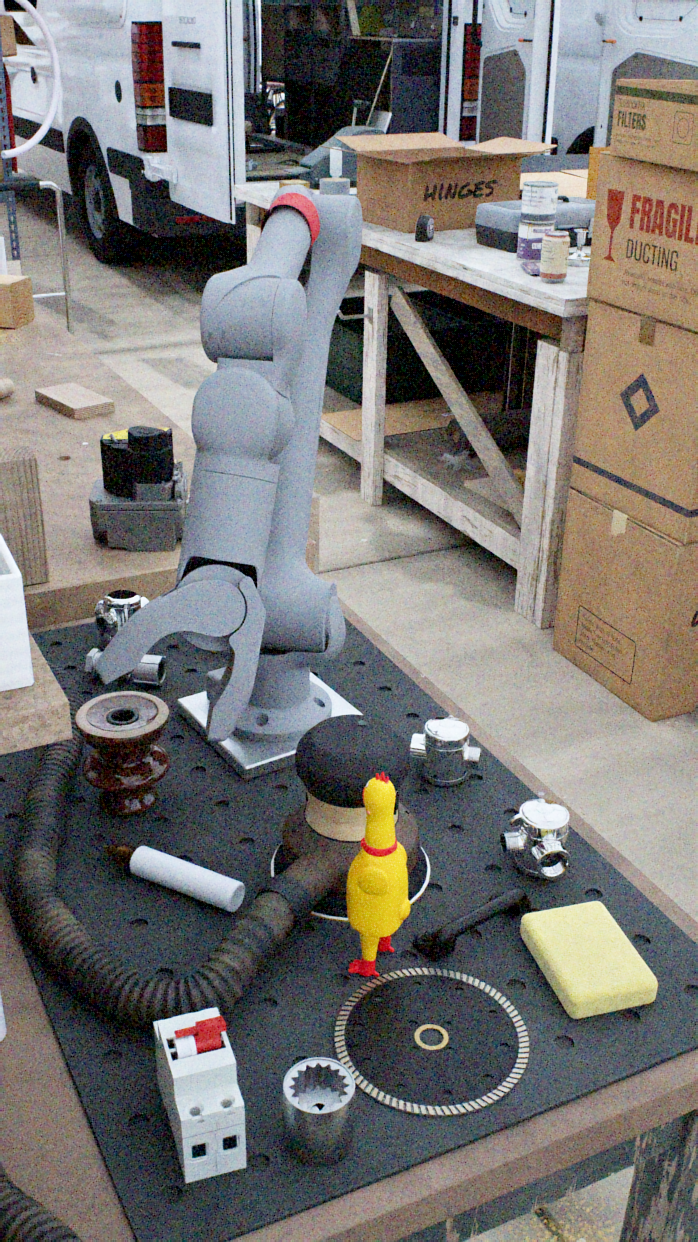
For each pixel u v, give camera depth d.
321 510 3.998
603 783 2.614
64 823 0.978
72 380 2.100
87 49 6.900
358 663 1.263
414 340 3.652
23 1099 0.760
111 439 1.437
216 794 1.046
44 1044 0.801
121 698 1.020
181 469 1.479
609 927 0.870
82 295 6.822
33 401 1.988
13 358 2.222
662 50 6.301
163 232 6.452
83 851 0.975
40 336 2.368
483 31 6.529
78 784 1.058
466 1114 0.750
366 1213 0.691
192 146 5.836
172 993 0.786
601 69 6.579
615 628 2.894
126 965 0.823
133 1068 0.779
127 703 1.015
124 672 0.901
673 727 2.820
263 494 0.915
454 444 3.892
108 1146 0.725
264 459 0.909
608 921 0.876
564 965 0.835
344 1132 0.710
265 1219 0.682
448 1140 0.732
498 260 3.235
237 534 0.907
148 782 0.994
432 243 3.450
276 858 0.957
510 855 0.944
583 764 2.678
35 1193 0.698
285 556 1.075
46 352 2.263
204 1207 0.688
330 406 4.352
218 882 0.908
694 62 6.208
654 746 2.747
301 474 1.081
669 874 2.344
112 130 6.778
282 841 0.989
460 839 0.994
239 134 5.484
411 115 7.028
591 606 2.966
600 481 2.841
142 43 6.065
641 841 2.435
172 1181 0.704
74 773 1.043
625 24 6.414
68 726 0.492
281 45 8.027
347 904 0.836
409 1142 0.731
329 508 4.015
